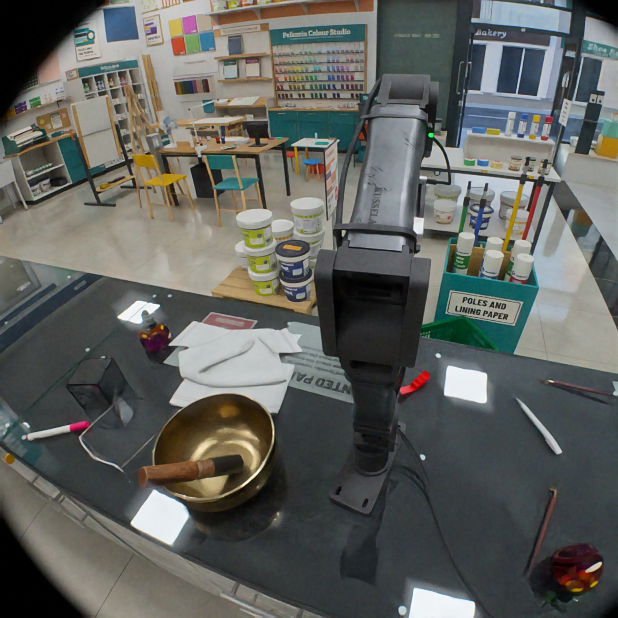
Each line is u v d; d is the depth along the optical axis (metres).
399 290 0.296
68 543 1.319
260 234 2.240
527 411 0.669
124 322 0.941
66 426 0.638
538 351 2.264
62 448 0.624
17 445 0.620
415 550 0.497
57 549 1.287
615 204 4.558
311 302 2.504
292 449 0.637
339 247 0.267
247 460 0.606
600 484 0.559
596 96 4.450
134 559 1.303
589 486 0.558
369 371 0.340
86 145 4.347
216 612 1.170
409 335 0.281
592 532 0.496
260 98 6.646
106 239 3.788
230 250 3.463
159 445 0.548
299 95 6.450
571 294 2.785
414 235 0.266
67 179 5.561
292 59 6.064
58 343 0.872
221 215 4.209
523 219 3.170
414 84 0.330
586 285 2.893
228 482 0.573
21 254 3.614
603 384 0.739
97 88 5.586
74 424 0.642
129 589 1.205
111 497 0.554
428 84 0.327
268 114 6.564
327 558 0.491
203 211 4.337
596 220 4.058
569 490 0.556
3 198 4.859
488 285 1.959
